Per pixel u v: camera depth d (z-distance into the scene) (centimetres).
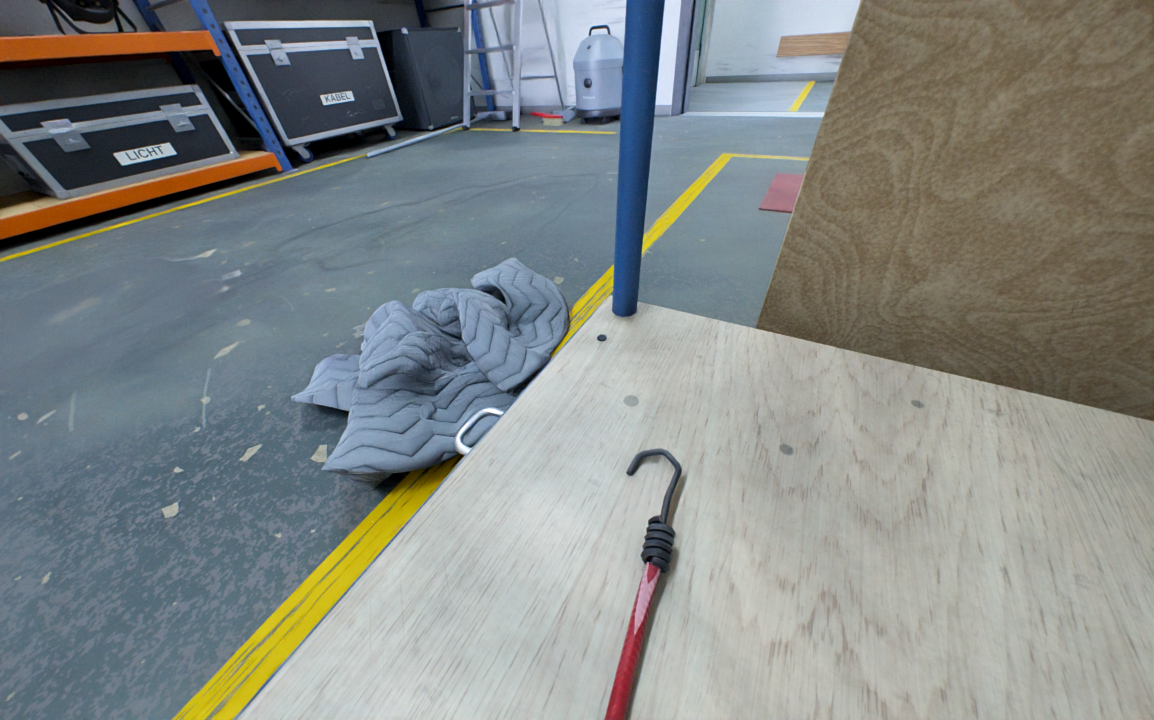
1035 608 17.2
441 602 19.0
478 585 19.5
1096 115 24.1
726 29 367.4
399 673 16.9
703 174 141.1
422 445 46.0
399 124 275.9
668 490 21.8
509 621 18.2
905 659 16.2
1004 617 17.1
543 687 16.2
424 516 22.6
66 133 135.8
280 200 153.2
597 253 94.5
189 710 31.3
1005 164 27.3
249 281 95.4
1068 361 32.4
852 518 20.9
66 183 139.2
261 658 33.8
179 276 100.5
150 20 173.4
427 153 207.1
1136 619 16.7
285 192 162.7
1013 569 18.5
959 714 14.8
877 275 35.7
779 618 17.6
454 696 16.2
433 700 16.1
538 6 251.6
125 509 46.6
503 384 52.9
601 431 26.7
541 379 31.3
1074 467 22.4
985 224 29.8
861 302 37.8
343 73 207.8
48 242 132.7
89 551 42.6
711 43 379.4
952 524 20.3
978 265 31.6
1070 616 16.9
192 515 45.4
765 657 16.5
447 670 16.9
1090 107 24.0
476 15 266.7
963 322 34.5
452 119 277.2
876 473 22.9
